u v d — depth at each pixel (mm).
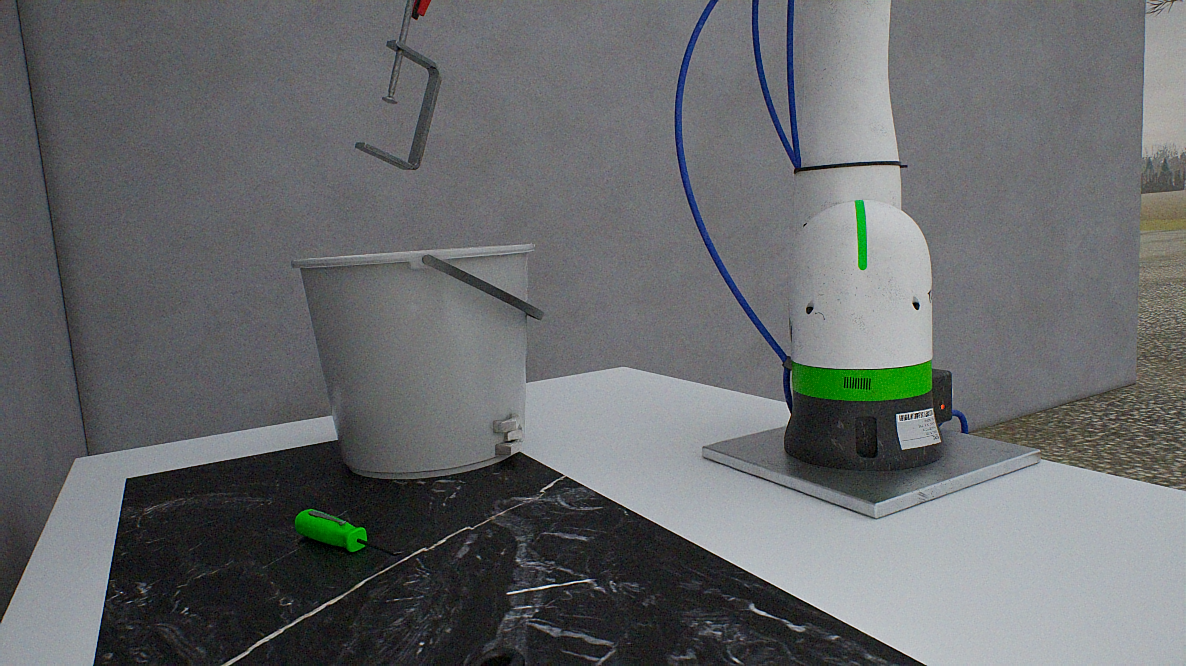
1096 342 3869
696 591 526
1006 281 3449
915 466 713
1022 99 3401
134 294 1773
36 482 1123
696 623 483
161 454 1009
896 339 704
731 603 506
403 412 804
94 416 1753
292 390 1964
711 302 2620
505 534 651
